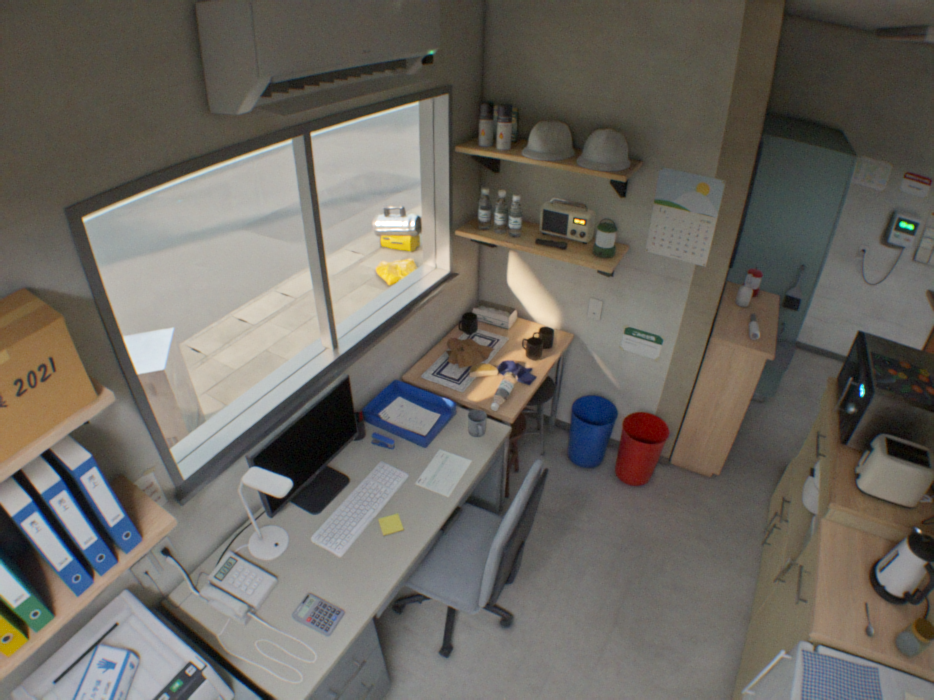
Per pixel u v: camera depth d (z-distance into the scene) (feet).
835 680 4.089
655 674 6.779
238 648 4.825
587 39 7.074
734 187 7.114
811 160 8.813
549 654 7.108
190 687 3.754
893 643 4.280
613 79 7.199
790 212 9.482
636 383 9.604
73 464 3.217
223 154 4.515
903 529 5.207
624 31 6.771
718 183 7.202
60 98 3.076
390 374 8.341
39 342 2.787
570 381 10.340
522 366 8.829
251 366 12.572
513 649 7.178
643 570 8.253
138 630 4.209
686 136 7.104
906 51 8.957
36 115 2.966
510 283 9.898
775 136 8.952
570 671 6.883
